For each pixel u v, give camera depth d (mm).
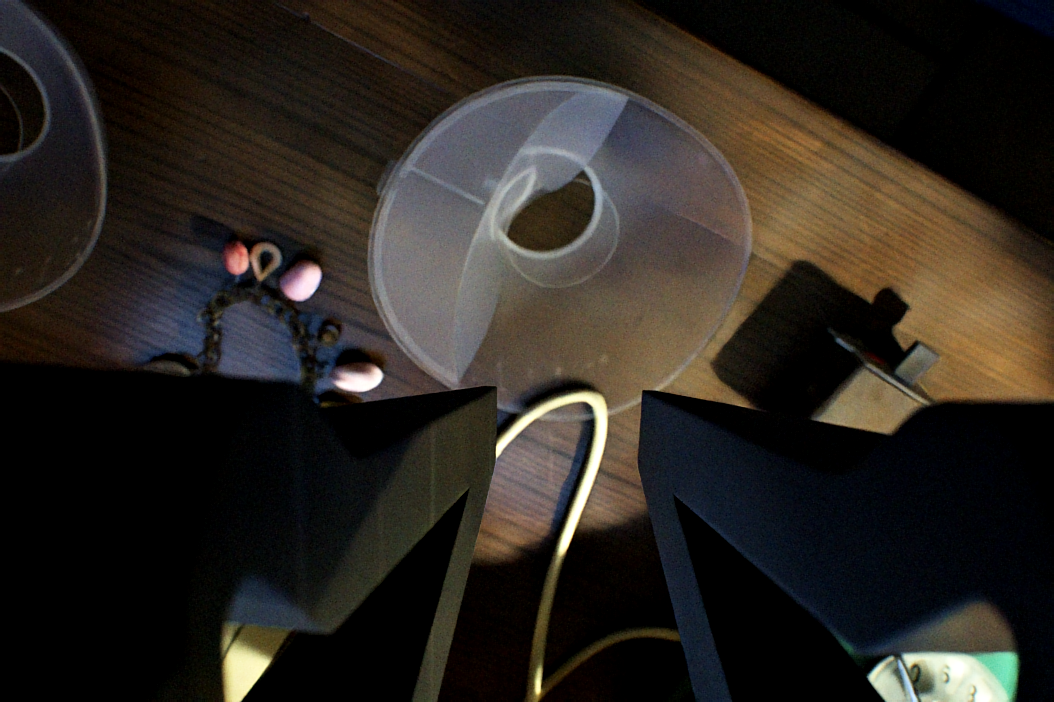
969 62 1037
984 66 1039
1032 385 372
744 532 69
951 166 1092
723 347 362
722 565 84
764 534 65
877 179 331
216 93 315
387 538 62
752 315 356
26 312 352
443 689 446
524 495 394
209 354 352
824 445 66
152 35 306
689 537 87
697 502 83
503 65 311
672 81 315
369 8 303
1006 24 1018
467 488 92
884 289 351
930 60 1036
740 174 330
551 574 405
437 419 76
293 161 326
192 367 363
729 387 370
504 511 397
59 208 333
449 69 312
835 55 1032
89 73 311
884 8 1009
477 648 434
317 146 323
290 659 75
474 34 307
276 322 355
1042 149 1084
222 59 309
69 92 314
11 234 337
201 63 310
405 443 65
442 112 318
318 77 313
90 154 324
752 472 68
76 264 343
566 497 394
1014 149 1083
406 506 66
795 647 76
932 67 1039
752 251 344
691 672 84
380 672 74
